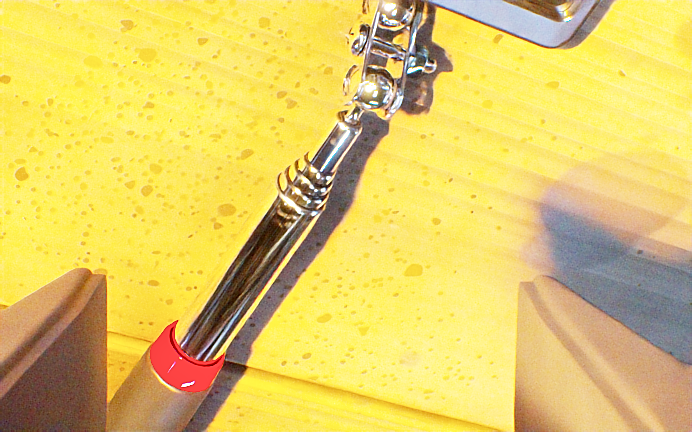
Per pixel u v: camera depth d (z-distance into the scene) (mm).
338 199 323
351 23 298
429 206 327
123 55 296
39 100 300
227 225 324
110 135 307
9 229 317
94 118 304
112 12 290
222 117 307
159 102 303
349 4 295
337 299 339
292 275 334
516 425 138
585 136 321
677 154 326
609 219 335
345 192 322
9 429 103
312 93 306
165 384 323
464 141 318
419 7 289
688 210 336
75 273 134
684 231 340
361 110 290
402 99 310
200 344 319
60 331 117
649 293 349
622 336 117
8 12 288
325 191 299
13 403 104
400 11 288
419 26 300
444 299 343
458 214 329
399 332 347
